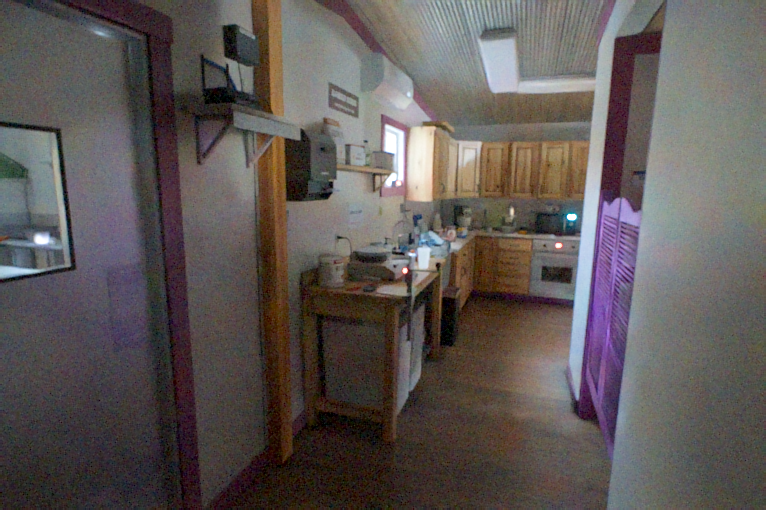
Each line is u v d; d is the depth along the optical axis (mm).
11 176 4560
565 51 3417
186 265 1663
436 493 2097
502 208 6042
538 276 5431
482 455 2399
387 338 2387
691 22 1203
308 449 2429
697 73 1130
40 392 1228
